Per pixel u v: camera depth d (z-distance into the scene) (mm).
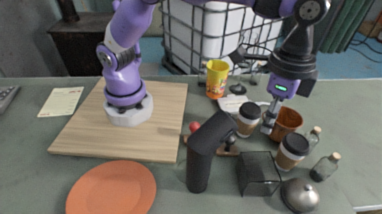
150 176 476
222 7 1539
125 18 371
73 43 1637
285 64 276
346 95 805
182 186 478
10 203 429
